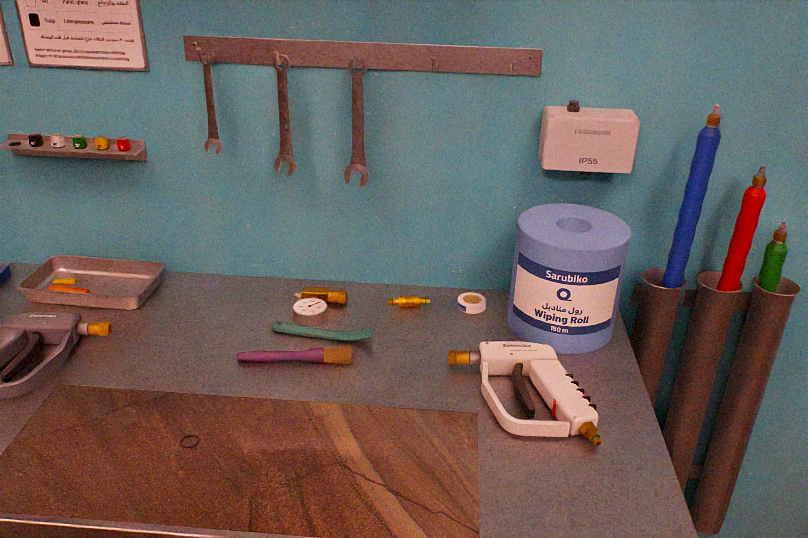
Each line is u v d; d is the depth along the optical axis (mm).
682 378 1406
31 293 1339
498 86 1263
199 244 1456
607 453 1032
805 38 1188
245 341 1259
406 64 1254
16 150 1337
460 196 1364
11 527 907
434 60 1178
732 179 1308
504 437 1057
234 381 1159
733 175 1304
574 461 1016
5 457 997
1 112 1358
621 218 1359
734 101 1243
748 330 1350
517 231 1240
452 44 1236
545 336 1241
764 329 1325
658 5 1182
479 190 1356
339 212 1399
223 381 1158
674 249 1289
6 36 1286
